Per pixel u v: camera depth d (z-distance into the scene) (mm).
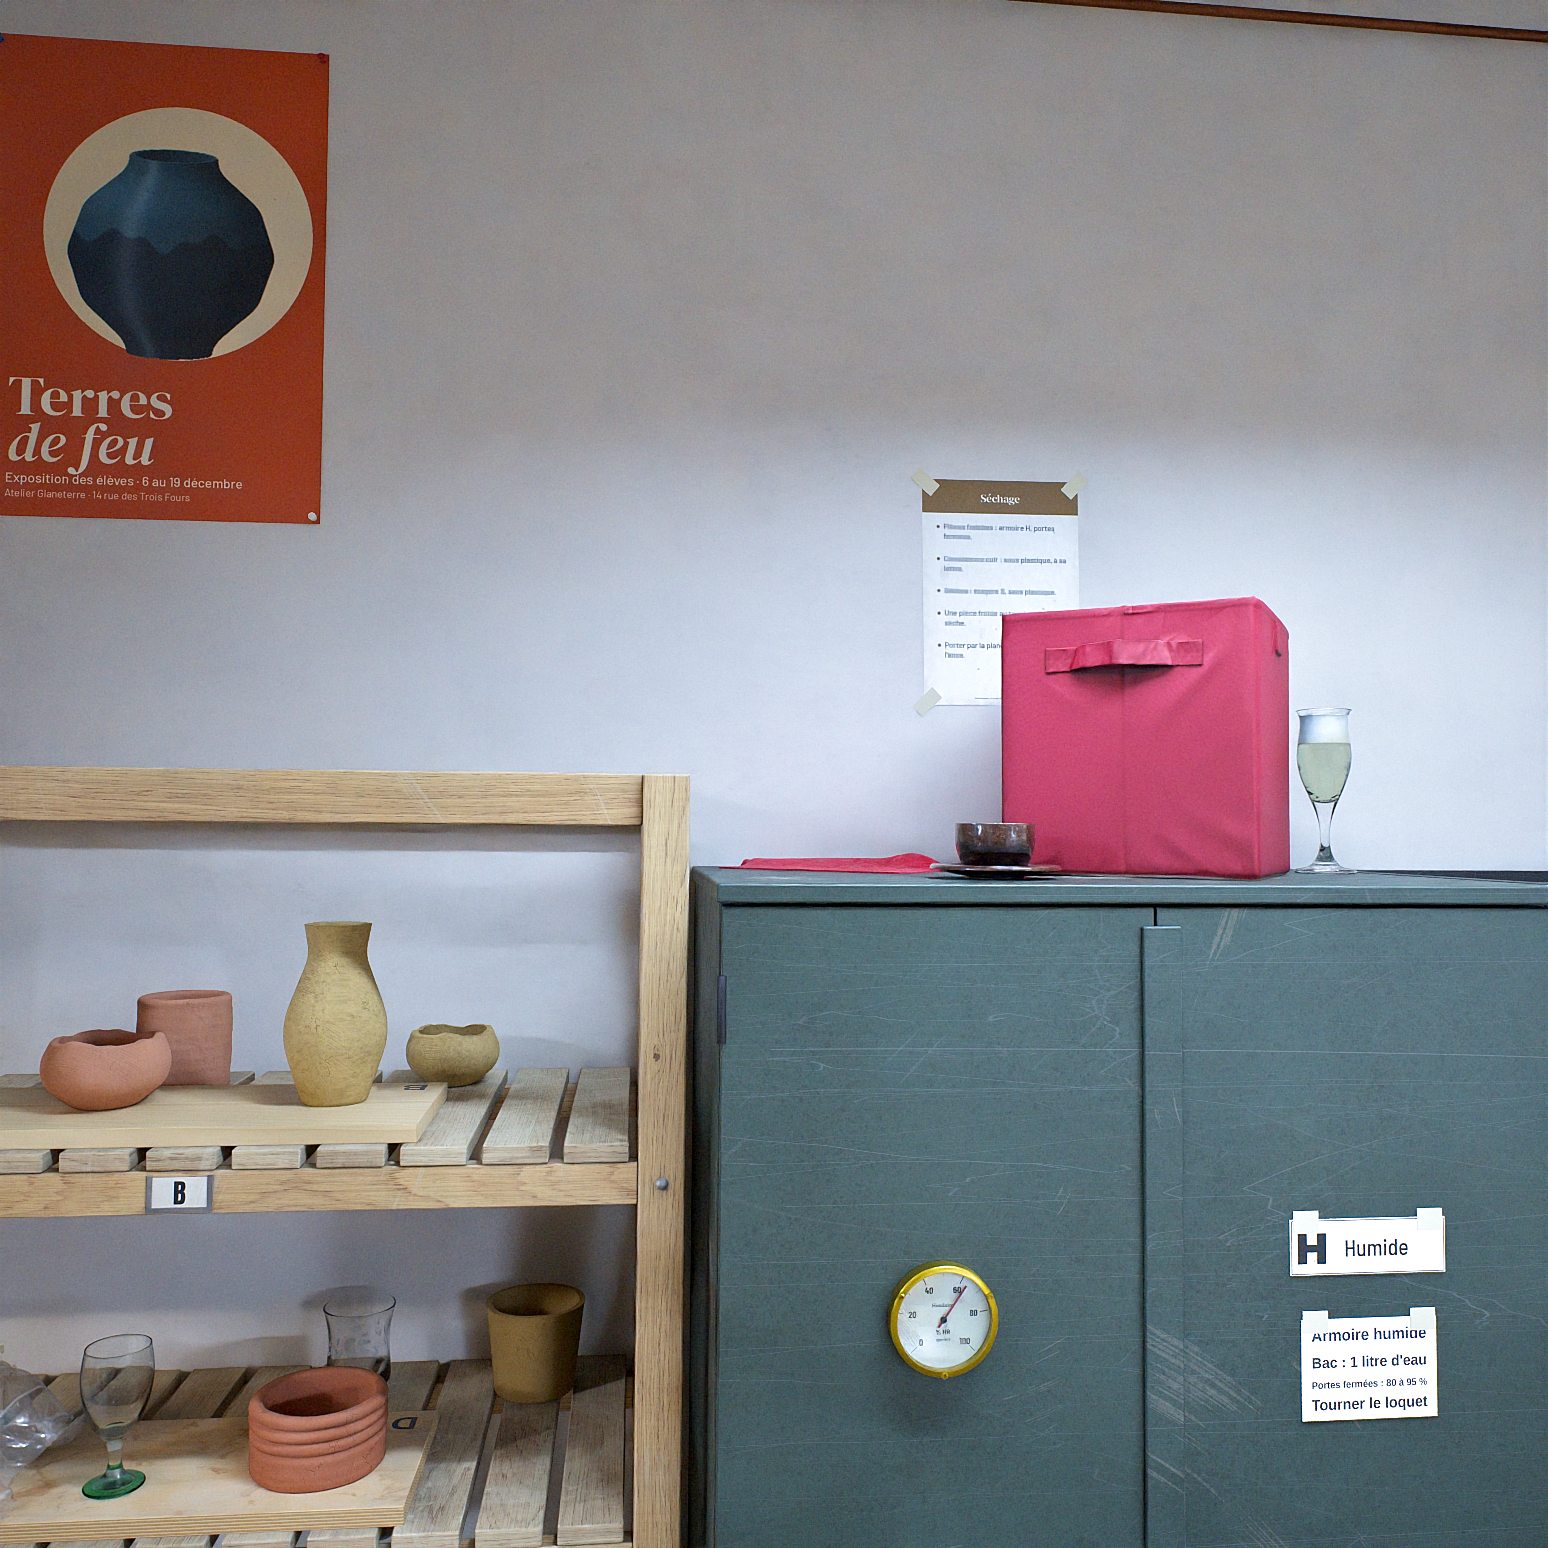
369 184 1631
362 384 1618
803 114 1696
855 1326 1132
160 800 1197
